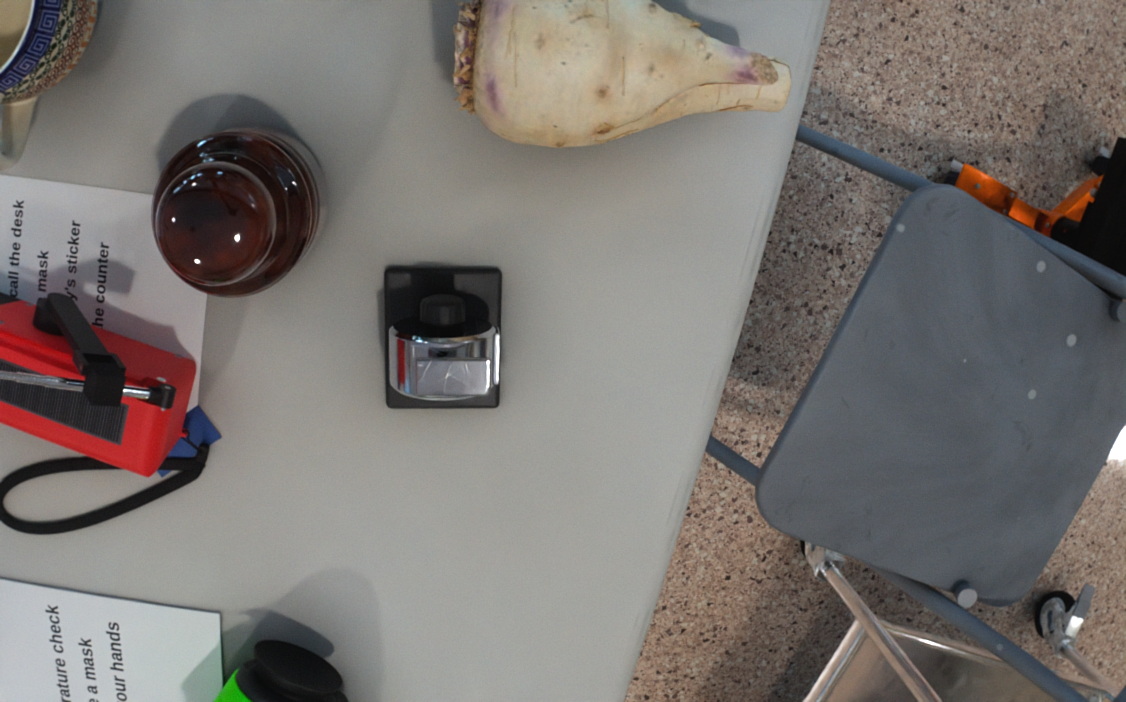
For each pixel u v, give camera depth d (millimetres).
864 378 840
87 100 422
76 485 475
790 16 462
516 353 491
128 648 504
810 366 1327
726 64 373
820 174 1252
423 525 510
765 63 374
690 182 479
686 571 1390
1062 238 1183
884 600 1462
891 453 866
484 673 542
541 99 374
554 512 519
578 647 546
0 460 464
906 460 871
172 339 462
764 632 1443
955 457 879
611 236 481
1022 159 1288
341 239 462
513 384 496
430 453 499
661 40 371
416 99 449
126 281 450
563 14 362
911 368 845
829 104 1227
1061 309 854
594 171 471
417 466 500
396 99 447
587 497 519
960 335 844
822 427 848
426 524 510
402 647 530
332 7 430
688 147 474
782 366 1321
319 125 445
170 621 503
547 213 474
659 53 372
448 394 419
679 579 1392
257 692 466
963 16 1217
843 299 1306
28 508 474
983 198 1193
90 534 484
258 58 431
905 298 825
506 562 524
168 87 428
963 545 911
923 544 902
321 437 488
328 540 505
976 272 829
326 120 445
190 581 500
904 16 1206
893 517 887
